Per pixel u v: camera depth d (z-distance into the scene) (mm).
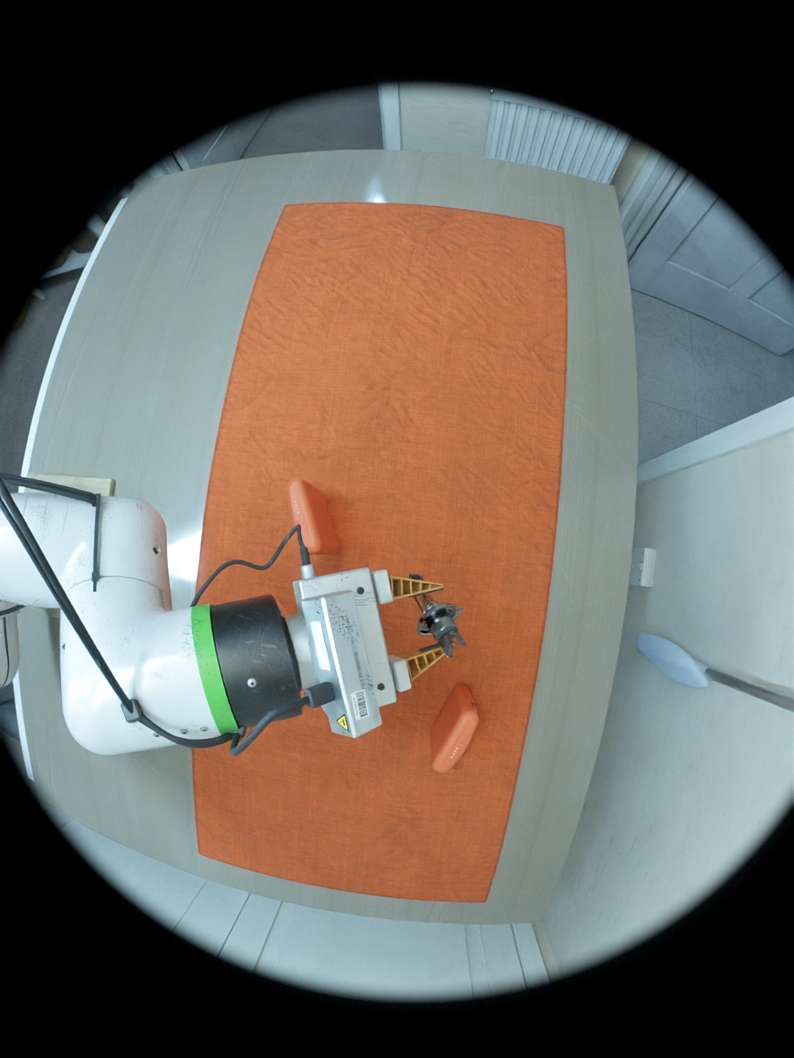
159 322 667
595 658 641
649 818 662
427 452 653
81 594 258
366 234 669
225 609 297
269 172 680
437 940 849
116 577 277
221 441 656
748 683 464
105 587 267
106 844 880
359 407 656
